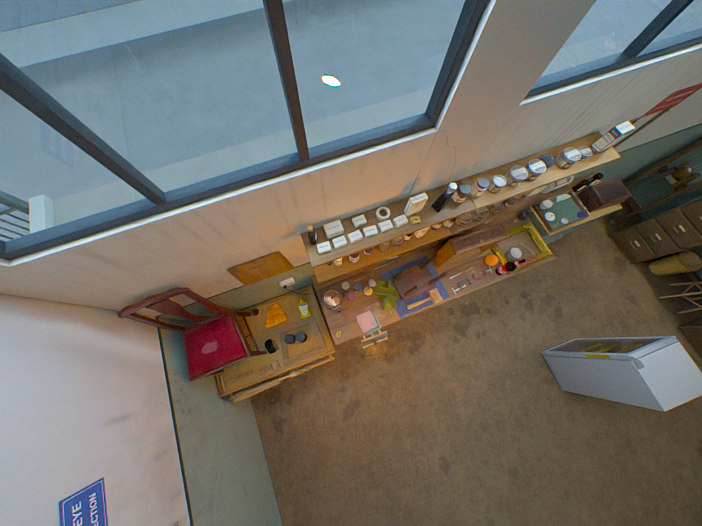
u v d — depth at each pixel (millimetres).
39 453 834
